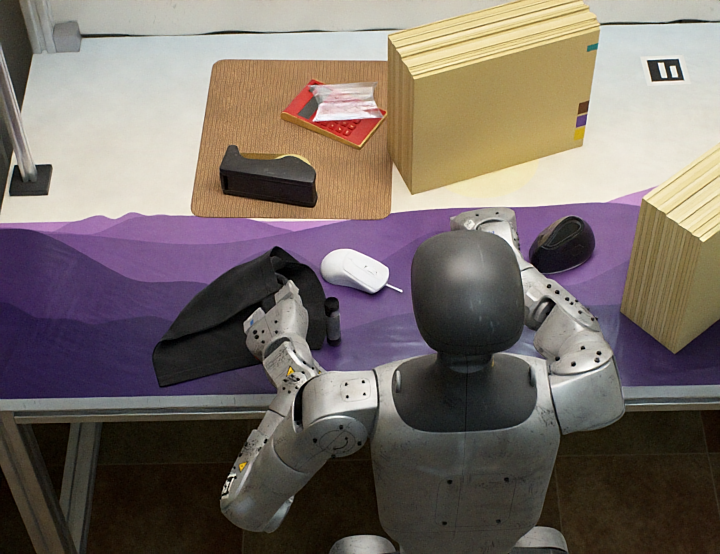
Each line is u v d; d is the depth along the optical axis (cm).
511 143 216.5
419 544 166.1
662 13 240.0
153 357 198.0
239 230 213.8
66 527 232.5
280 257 208.7
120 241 213.0
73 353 199.8
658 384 193.8
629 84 232.0
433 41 203.3
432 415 147.7
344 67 236.0
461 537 165.1
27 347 200.7
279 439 155.6
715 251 183.4
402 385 150.7
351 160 222.2
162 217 215.9
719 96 229.6
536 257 203.9
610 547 265.3
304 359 169.8
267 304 199.2
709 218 180.7
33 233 214.4
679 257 184.1
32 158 217.8
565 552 188.3
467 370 145.3
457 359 145.7
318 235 212.7
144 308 204.6
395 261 209.1
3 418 200.5
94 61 238.9
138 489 275.9
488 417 147.6
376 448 151.5
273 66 236.6
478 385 146.4
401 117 210.2
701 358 196.4
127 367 198.0
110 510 273.1
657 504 270.9
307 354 170.7
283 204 216.6
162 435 283.8
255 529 163.8
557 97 212.4
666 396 195.6
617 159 221.2
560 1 208.5
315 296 204.9
